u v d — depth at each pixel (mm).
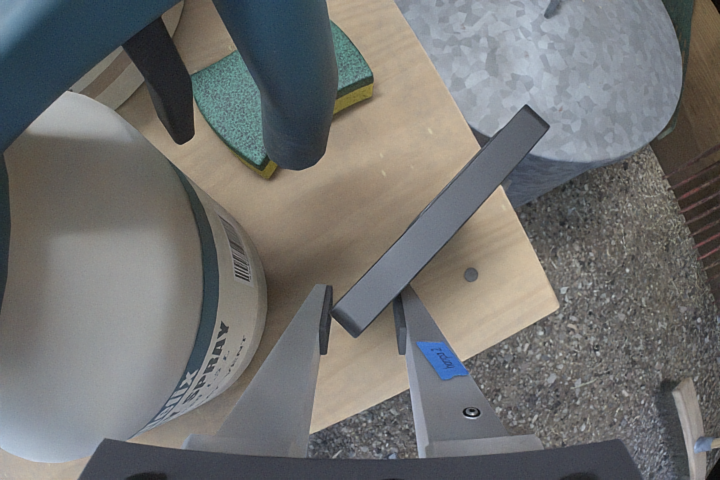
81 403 113
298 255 284
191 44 308
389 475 64
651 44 579
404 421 1090
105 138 129
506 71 571
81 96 140
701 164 995
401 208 288
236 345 214
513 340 1116
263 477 64
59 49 69
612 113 570
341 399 271
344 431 1088
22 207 97
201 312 156
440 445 85
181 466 65
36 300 98
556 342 1113
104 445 67
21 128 78
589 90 564
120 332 118
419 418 105
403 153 293
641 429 1069
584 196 1168
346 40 277
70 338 106
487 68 575
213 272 169
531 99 570
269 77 140
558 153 576
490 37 571
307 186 291
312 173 292
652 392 1084
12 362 95
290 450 85
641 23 577
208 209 188
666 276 1131
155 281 127
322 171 292
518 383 1099
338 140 295
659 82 581
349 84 272
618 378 1094
